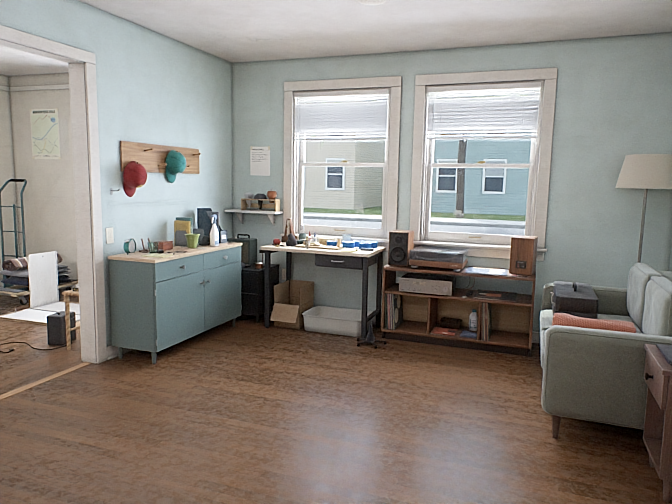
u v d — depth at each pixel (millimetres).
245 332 4670
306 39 4309
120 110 3898
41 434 2778
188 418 2983
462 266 4250
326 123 4946
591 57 4162
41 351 4078
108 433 2797
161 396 3275
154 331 3770
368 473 2457
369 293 5012
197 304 4203
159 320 3783
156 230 4346
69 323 4099
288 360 3966
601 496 2323
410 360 4020
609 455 2675
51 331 4213
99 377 3569
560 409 2761
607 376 2664
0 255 6282
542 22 3759
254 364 3867
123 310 3841
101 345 3843
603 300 3831
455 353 4208
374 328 4876
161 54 4275
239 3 3468
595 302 3283
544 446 2748
